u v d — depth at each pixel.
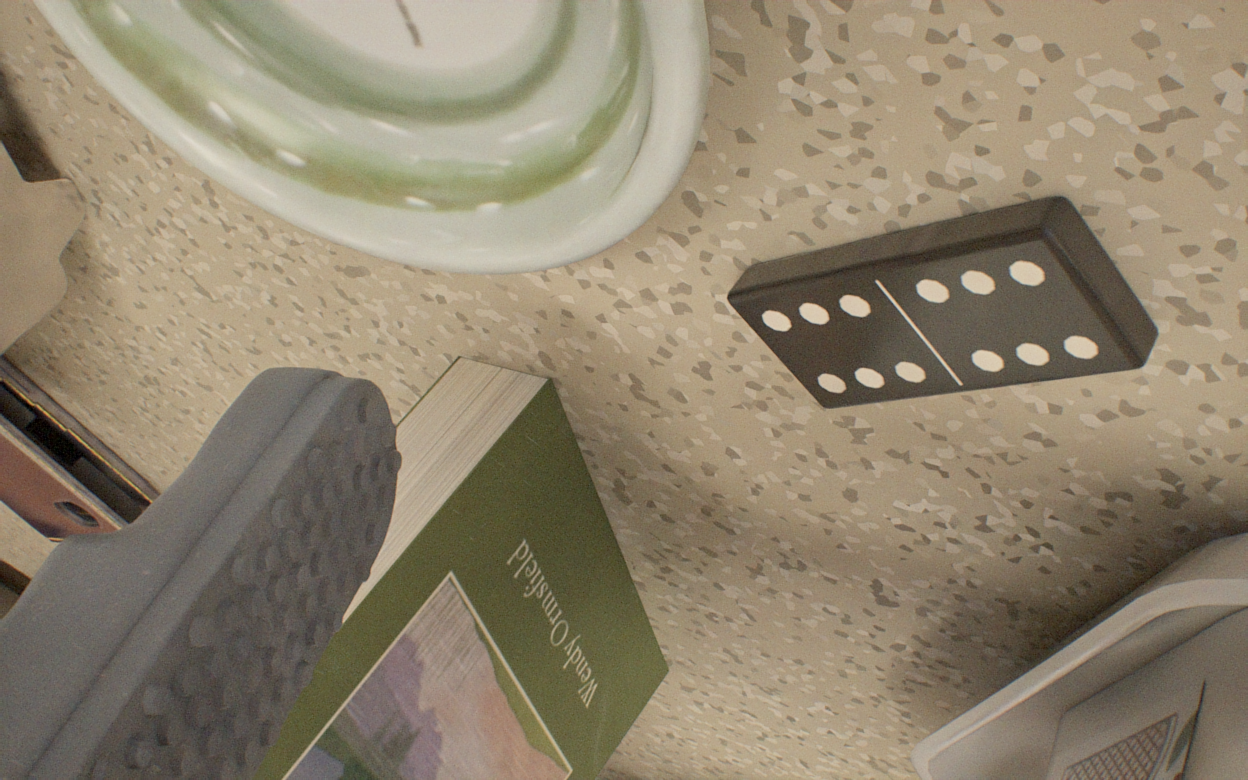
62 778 0.090
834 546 0.229
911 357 0.168
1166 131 0.133
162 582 0.108
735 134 0.163
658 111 0.132
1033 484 0.190
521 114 0.163
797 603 0.251
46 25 0.215
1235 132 0.129
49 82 0.229
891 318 0.164
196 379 0.301
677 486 0.237
